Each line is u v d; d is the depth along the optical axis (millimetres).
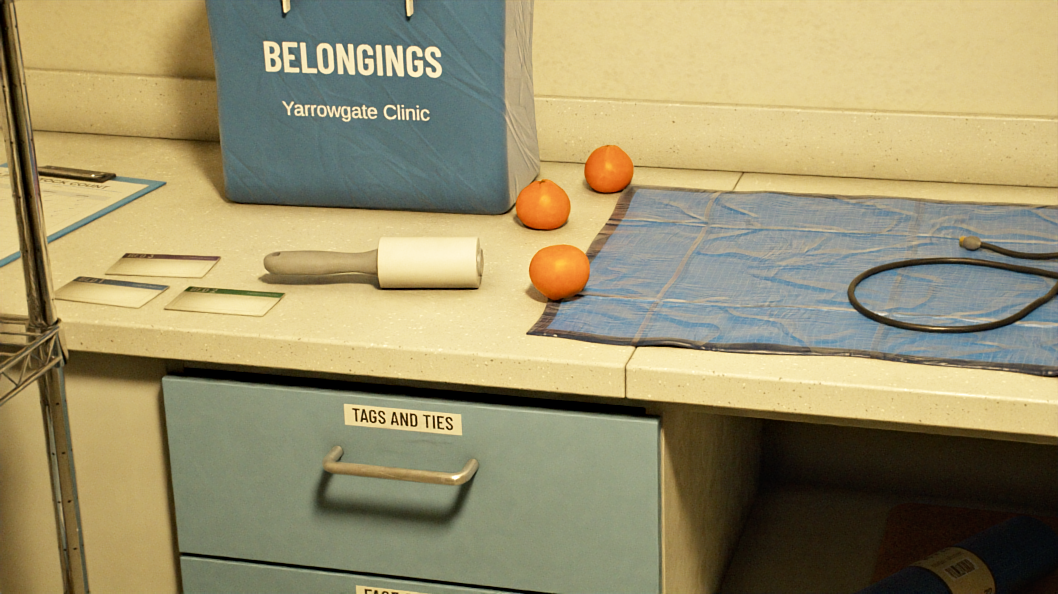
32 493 2116
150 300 2030
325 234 2208
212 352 1957
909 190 2292
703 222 2205
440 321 1955
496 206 2242
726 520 2268
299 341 1926
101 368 2036
